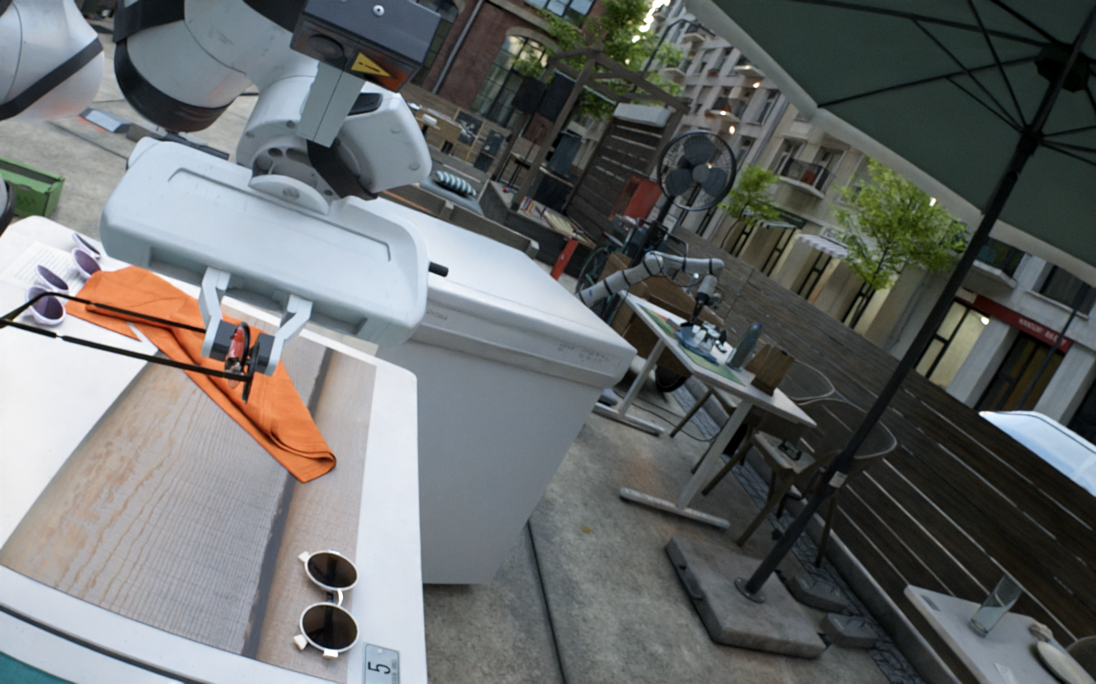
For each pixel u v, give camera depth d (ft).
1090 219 8.369
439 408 4.665
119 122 13.179
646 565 8.154
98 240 8.281
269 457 2.407
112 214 1.008
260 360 1.106
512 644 5.643
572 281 24.539
